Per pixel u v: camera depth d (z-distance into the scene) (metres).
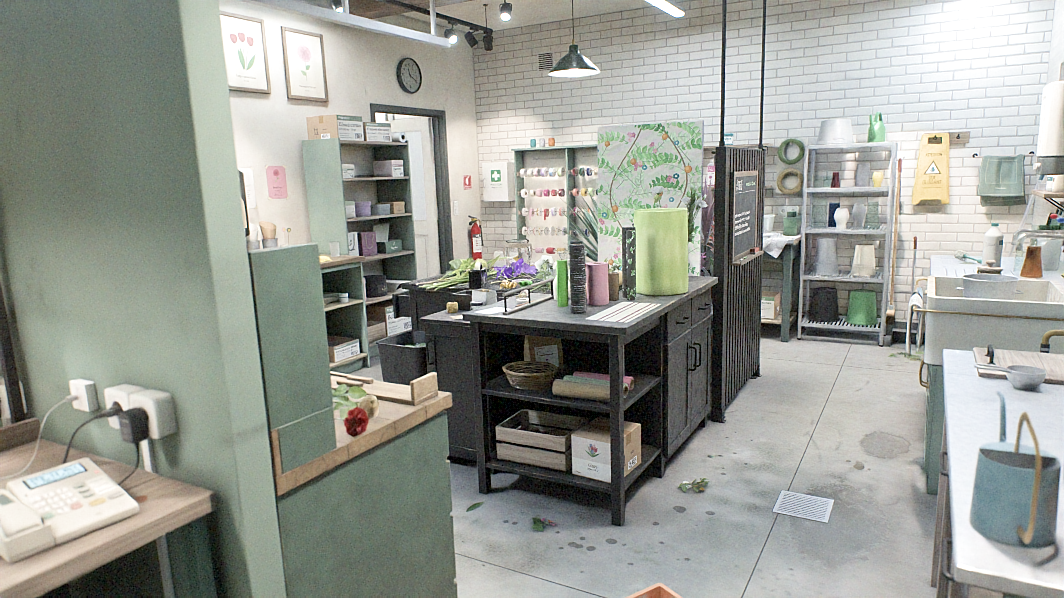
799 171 6.029
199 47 1.164
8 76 1.424
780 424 4.006
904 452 3.564
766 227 5.899
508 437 3.188
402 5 5.212
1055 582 1.029
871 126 5.437
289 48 5.365
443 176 7.216
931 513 2.940
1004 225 5.432
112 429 1.474
